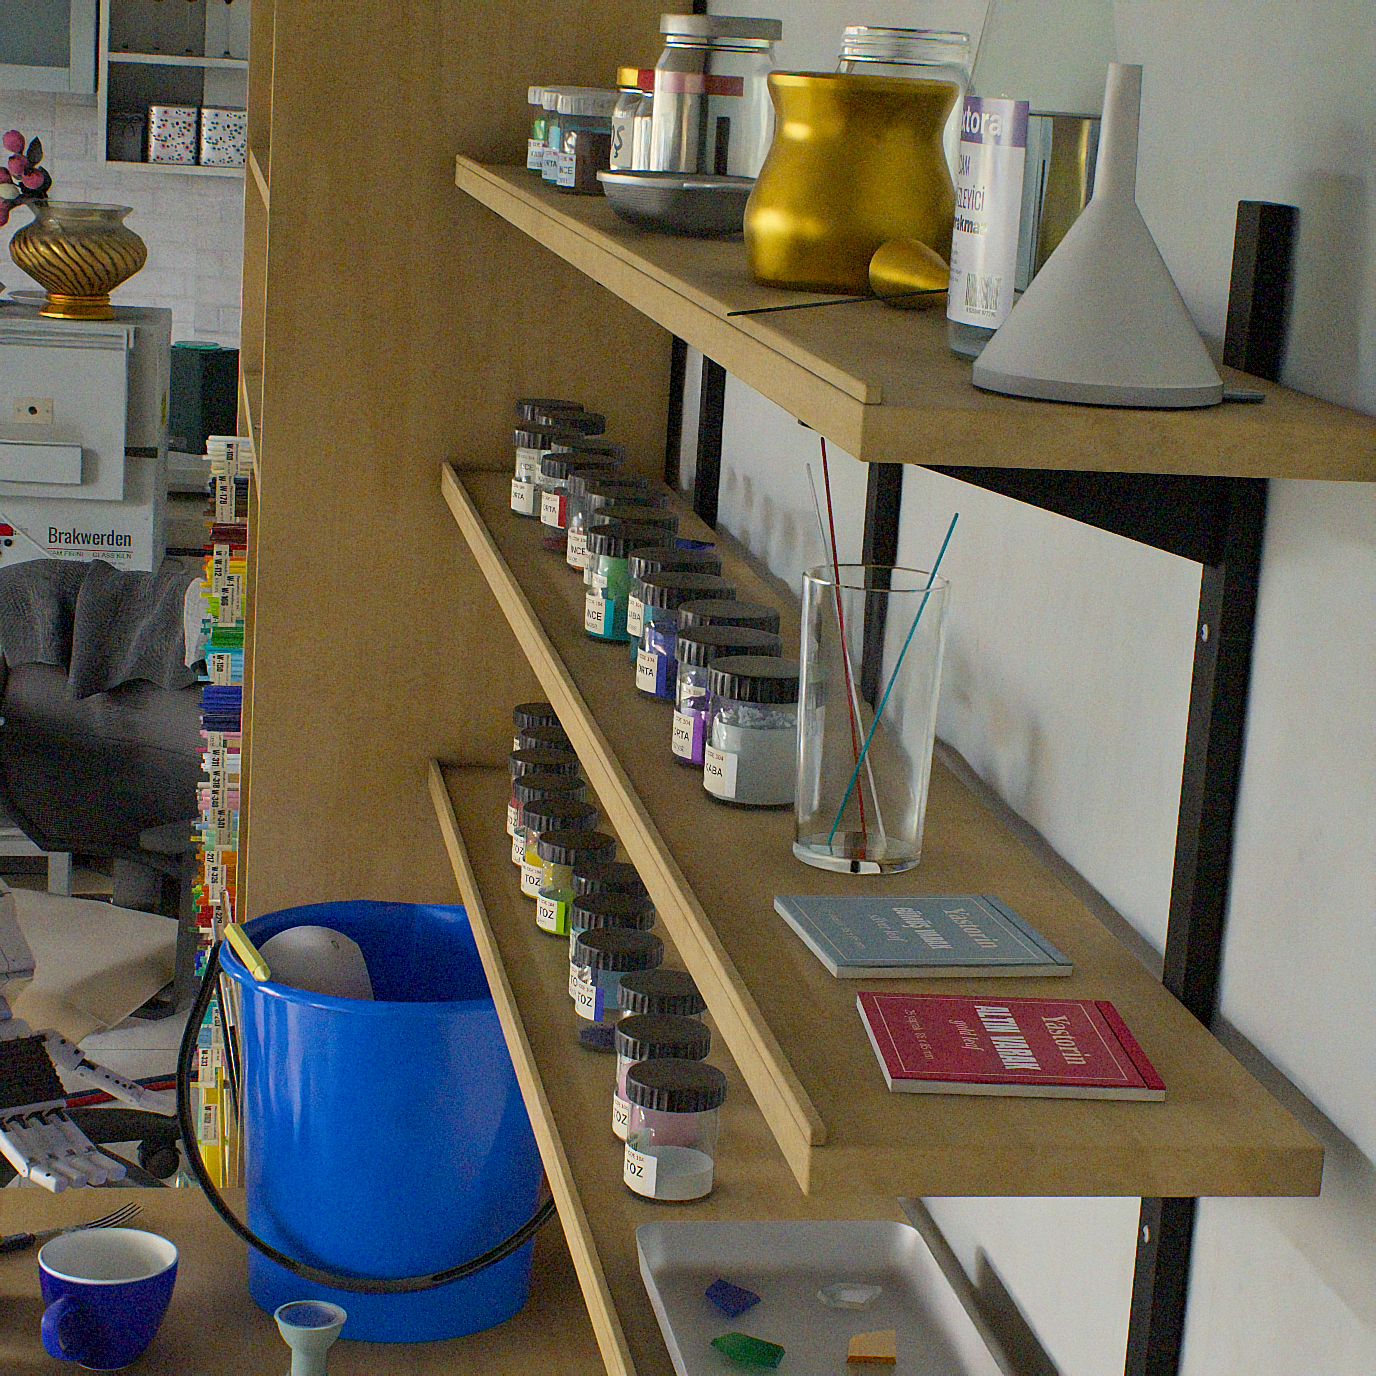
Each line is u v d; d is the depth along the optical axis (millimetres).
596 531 1788
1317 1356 1069
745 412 2194
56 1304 2140
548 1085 1757
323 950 2282
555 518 2078
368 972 2302
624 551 1774
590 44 2389
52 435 5720
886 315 1264
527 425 2241
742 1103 1747
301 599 2447
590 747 1539
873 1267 1516
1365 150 1055
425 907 2446
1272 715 1129
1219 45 1207
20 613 4900
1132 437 963
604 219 1783
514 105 2390
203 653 4706
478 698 2487
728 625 1549
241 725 2822
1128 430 962
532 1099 1739
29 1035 2487
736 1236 1506
